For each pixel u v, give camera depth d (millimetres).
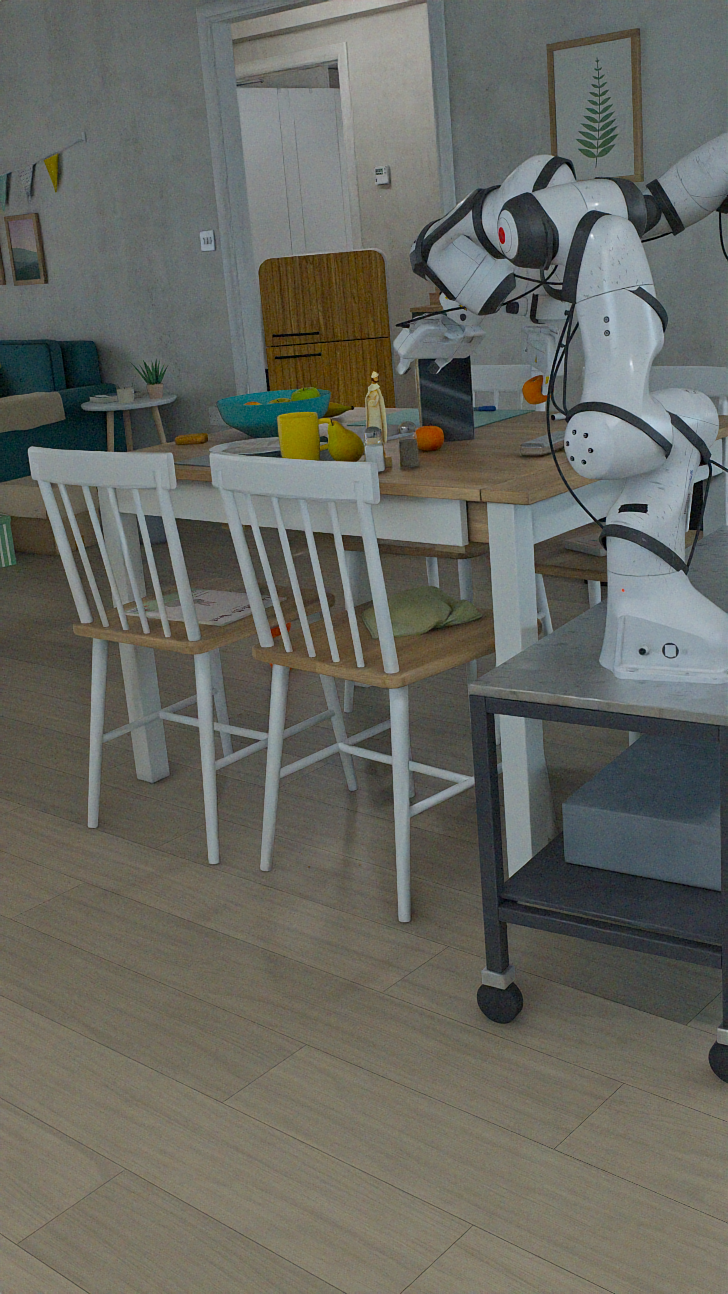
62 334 6831
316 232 8705
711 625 1959
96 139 6305
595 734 3333
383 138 7174
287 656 2578
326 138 8655
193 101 5857
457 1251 1699
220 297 6059
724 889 1888
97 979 2407
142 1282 1693
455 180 5116
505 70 4862
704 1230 1698
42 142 6550
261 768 3301
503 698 1997
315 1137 1936
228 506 2543
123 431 6627
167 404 6467
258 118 8254
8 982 2423
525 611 2445
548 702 1957
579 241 1911
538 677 2025
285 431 2775
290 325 6117
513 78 4850
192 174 5973
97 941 2540
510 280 2376
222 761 2813
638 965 2303
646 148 4599
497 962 2137
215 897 2671
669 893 2067
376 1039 2158
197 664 2760
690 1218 1720
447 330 2529
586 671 2033
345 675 2478
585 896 2080
